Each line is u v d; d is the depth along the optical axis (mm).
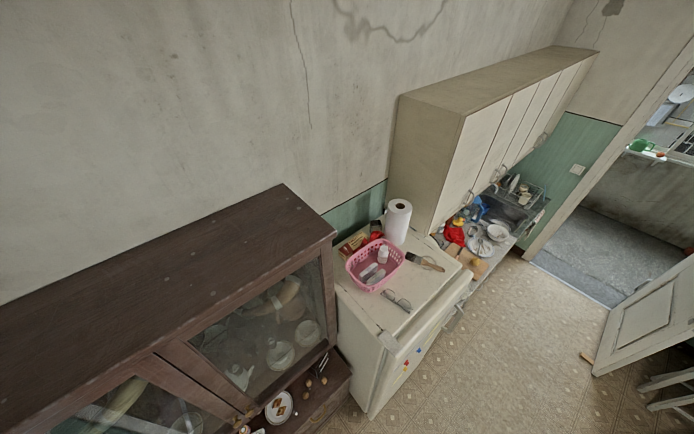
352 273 1143
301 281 946
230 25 567
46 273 580
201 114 621
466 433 1800
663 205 3034
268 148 792
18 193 485
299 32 673
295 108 782
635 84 1751
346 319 1129
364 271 1085
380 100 1015
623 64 1753
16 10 384
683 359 2161
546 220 2582
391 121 1132
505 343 2253
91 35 444
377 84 958
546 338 2286
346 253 1172
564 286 2680
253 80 659
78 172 526
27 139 458
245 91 660
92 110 493
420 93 1081
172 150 620
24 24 395
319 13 682
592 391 1988
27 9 390
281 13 622
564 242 3138
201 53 559
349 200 1236
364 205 1353
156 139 586
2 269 526
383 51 895
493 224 2083
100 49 459
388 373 1017
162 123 578
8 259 525
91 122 501
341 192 1160
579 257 2966
